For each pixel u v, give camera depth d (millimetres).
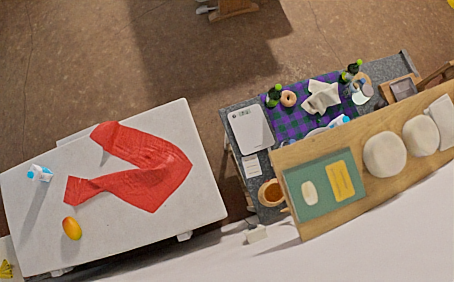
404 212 503
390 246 376
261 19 2426
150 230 1174
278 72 2315
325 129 1206
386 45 2398
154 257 1512
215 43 2370
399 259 314
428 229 350
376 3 2512
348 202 667
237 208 2093
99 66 2333
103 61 2342
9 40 2431
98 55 2356
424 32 2457
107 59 2346
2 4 2549
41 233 1160
